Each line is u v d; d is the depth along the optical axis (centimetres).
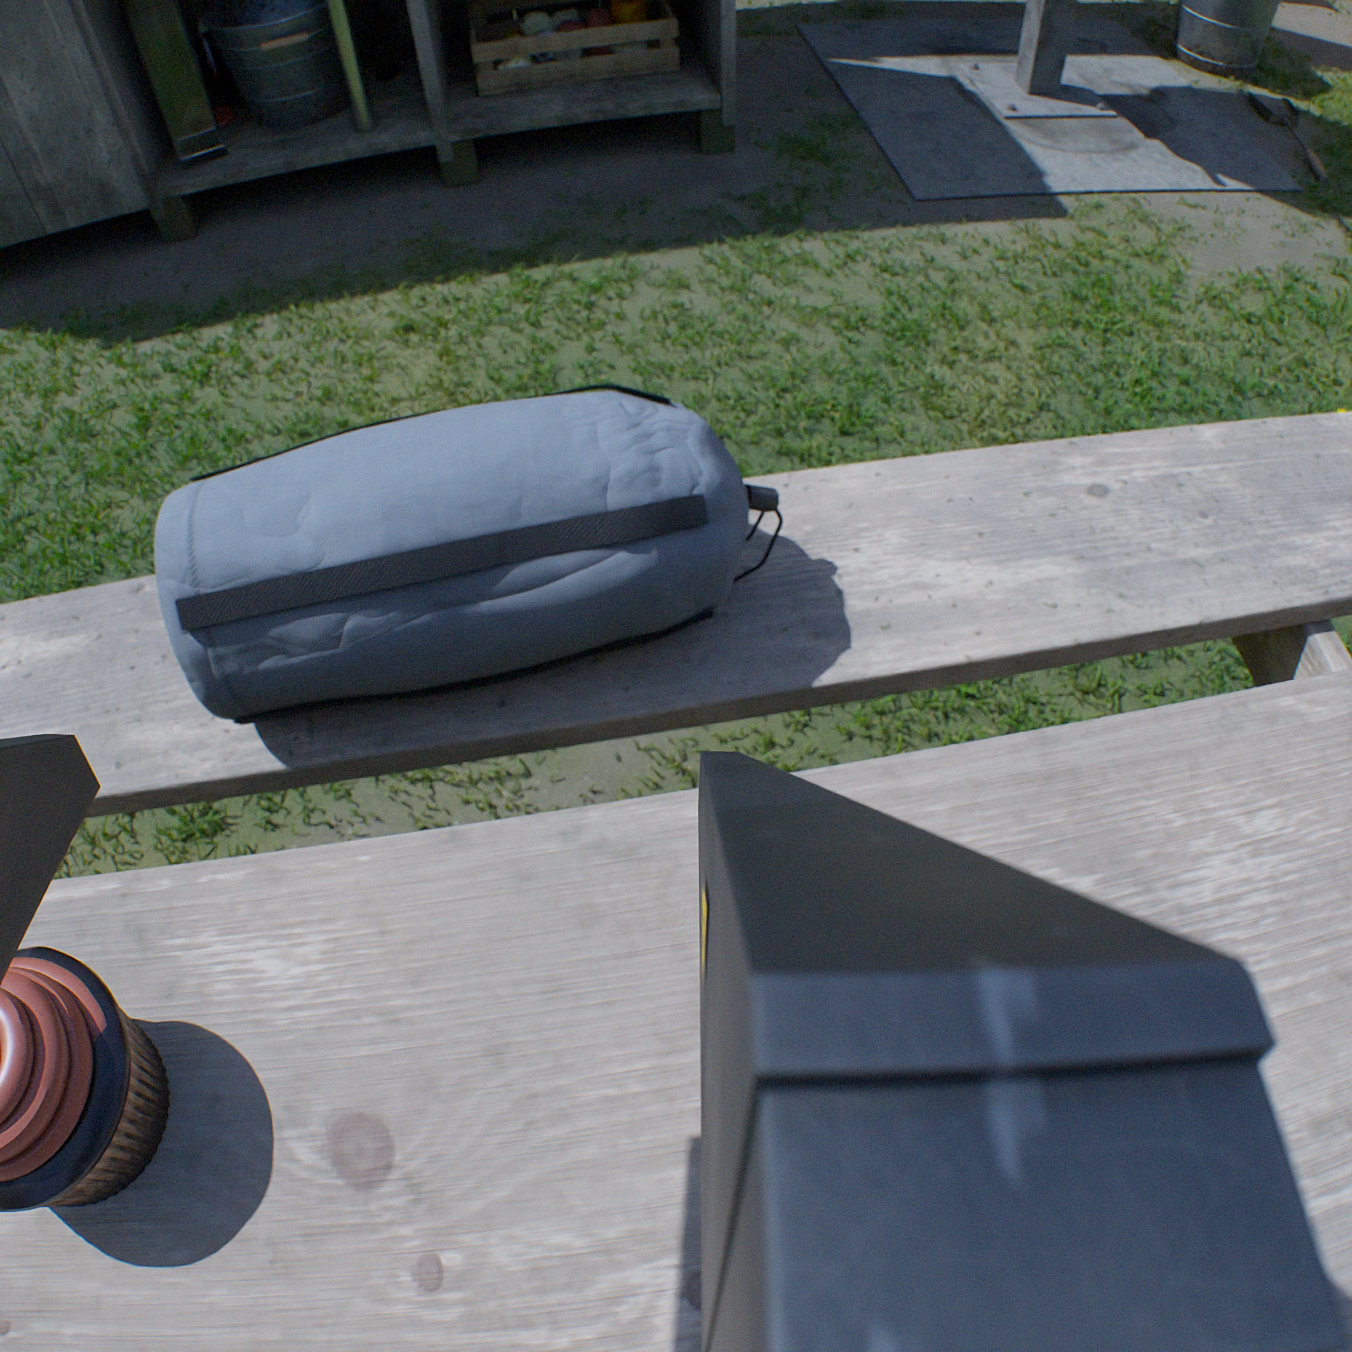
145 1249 21.6
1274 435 77.8
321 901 26.9
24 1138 18.7
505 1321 20.8
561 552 57.1
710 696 65.7
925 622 68.3
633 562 57.5
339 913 26.7
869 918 5.5
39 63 146.1
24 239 172.3
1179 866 26.3
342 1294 21.1
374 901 26.8
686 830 27.7
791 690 65.9
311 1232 21.9
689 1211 22.1
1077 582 69.7
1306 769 27.6
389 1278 21.3
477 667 60.6
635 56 182.8
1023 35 196.8
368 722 65.7
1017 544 71.9
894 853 7.2
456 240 175.8
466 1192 22.5
